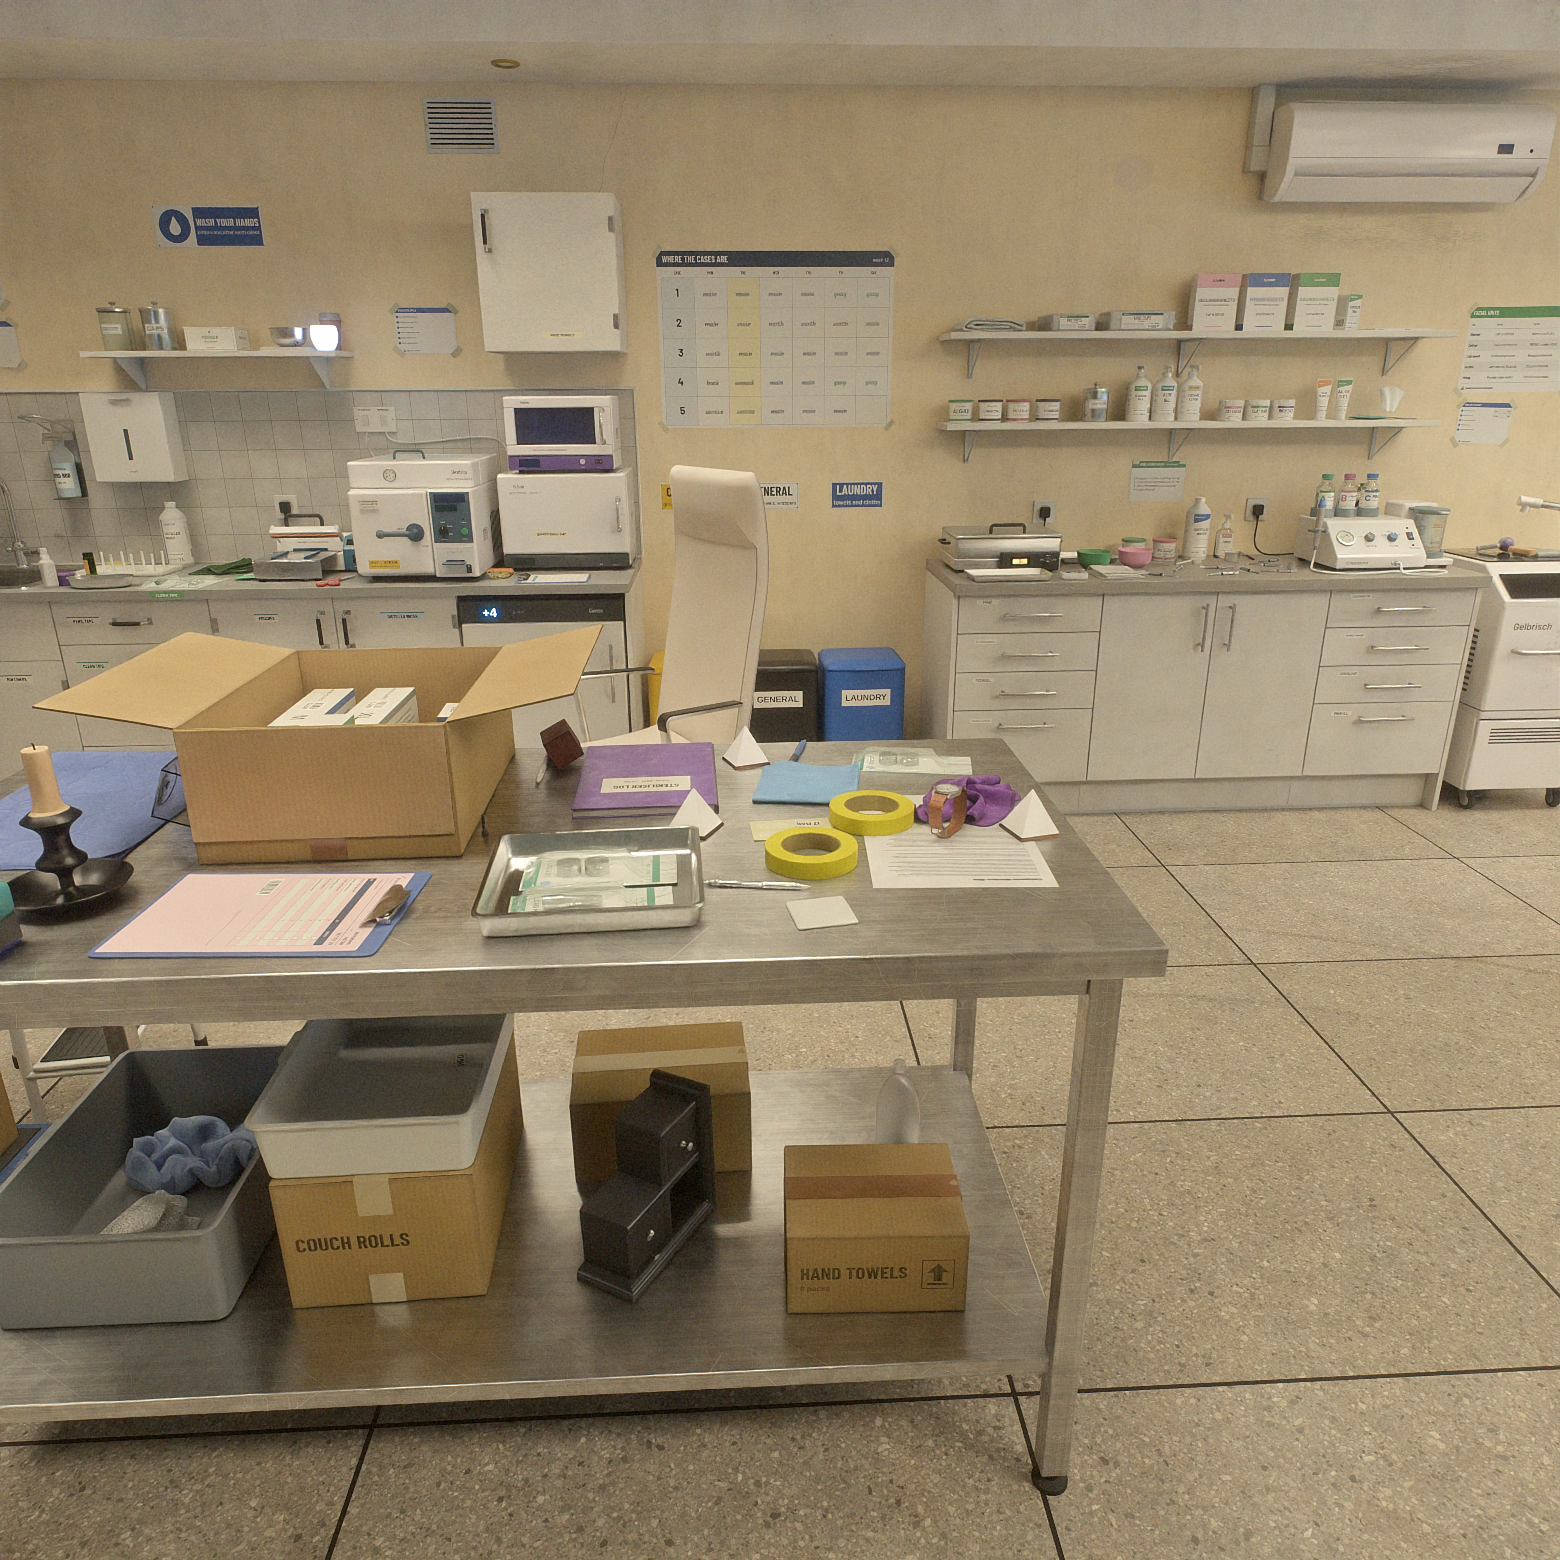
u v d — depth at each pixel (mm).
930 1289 1577
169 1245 1523
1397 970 2987
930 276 3903
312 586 3584
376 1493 1587
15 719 3675
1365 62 3470
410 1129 1517
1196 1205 2135
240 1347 1538
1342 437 4167
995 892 1387
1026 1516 1550
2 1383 1485
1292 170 3667
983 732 3904
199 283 3791
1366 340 4053
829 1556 1498
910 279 3903
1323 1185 2187
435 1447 1656
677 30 3222
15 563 4063
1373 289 3995
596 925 1283
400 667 1866
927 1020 2764
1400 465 4214
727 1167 1873
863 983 1244
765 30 3233
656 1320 1579
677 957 1234
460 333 3887
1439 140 3655
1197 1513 1552
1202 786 4089
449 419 3973
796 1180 1649
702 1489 1590
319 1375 1494
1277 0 3275
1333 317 3891
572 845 1497
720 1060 1910
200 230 3735
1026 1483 1596
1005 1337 1547
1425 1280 1953
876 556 4227
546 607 3641
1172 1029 2719
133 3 3131
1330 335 3836
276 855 1484
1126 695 3885
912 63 3452
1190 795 4099
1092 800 4085
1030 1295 1618
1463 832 3902
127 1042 2036
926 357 3994
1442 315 4037
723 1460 1633
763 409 4024
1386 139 3646
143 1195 1825
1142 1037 2687
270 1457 1642
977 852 1506
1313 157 3653
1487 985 2909
